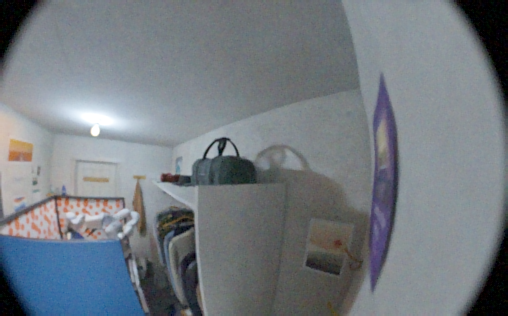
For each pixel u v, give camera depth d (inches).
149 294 47.69
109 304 11.87
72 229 18.64
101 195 61.01
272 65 18.78
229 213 18.54
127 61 14.06
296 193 29.23
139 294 23.86
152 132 56.46
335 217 22.66
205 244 15.49
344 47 12.01
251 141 40.02
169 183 52.49
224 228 17.80
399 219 4.77
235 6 8.82
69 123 29.19
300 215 27.98
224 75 21.87
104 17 5.18
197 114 39.51
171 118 41.56
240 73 21.32
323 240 23.45
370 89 11.07
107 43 9.05
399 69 3.17
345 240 20.24
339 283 18.91
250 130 40.62
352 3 4.12
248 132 41.15
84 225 34.55
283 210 29.68
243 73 21.30
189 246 31.26
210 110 36.97
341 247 20.55
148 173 59.89
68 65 8.11
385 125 7.64
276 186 27.38
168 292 54.23
